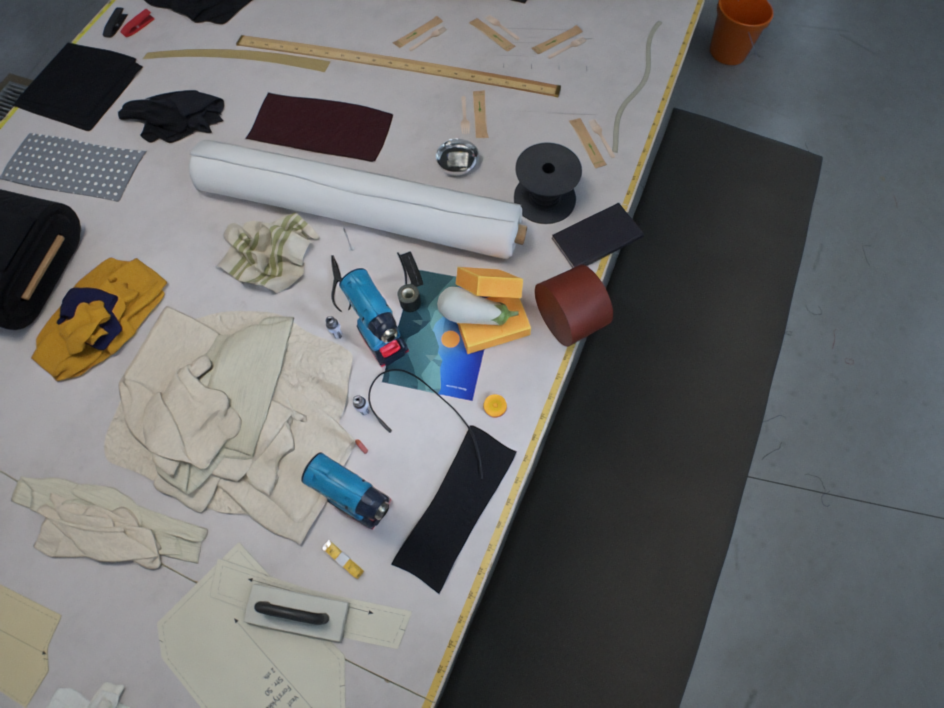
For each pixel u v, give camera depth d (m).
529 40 1.789
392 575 1.227
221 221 1.571
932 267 2.466
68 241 1.511
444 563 1.227
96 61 1.824
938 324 2.364
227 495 1.286
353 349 1.420
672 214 2.589
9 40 3.207
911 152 2.704
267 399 1.333
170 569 1.241
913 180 2.642
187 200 1.601
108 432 1.353
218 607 1.208
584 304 1.289
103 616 1.205
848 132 2.754
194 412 1.291
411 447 1.328
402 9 1.860
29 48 3.167
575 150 1.623
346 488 1.047
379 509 1.047
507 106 1.689
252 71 1.777
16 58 3.142
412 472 1.307
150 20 1.881
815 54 2.955
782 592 2.003
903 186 2.629
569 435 2.235
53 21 3.246
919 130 2.756
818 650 1.926
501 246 1.411
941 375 2.279
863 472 2.148
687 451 2.198
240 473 1.274
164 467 1.254
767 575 2.027
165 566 1.244
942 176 2.649
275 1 1.899
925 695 1.848
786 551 2.055
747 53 2.864
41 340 1.443
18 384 1.411
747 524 2.096
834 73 2.903
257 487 1.268
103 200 1.613
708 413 2.250
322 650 1.173
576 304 1.286
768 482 2.149
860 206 2.591
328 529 1.266
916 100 2.831
